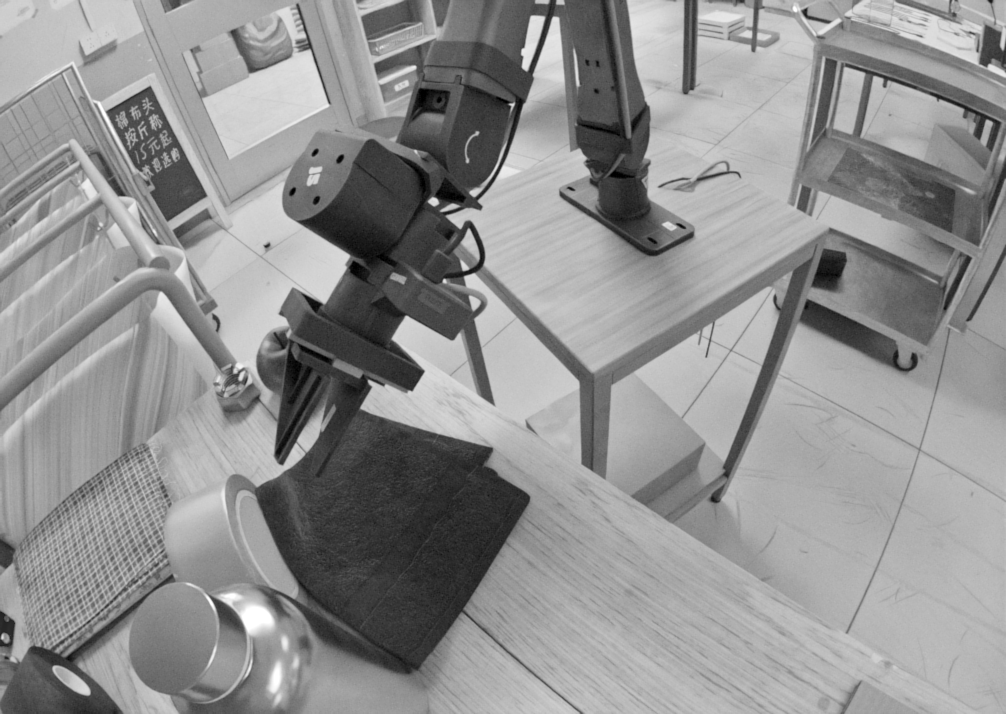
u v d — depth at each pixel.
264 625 0.171
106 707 0.282
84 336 0.427
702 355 1.401
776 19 3.886
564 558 0.357
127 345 0.536
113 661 0.330
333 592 0.338
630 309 0.515
